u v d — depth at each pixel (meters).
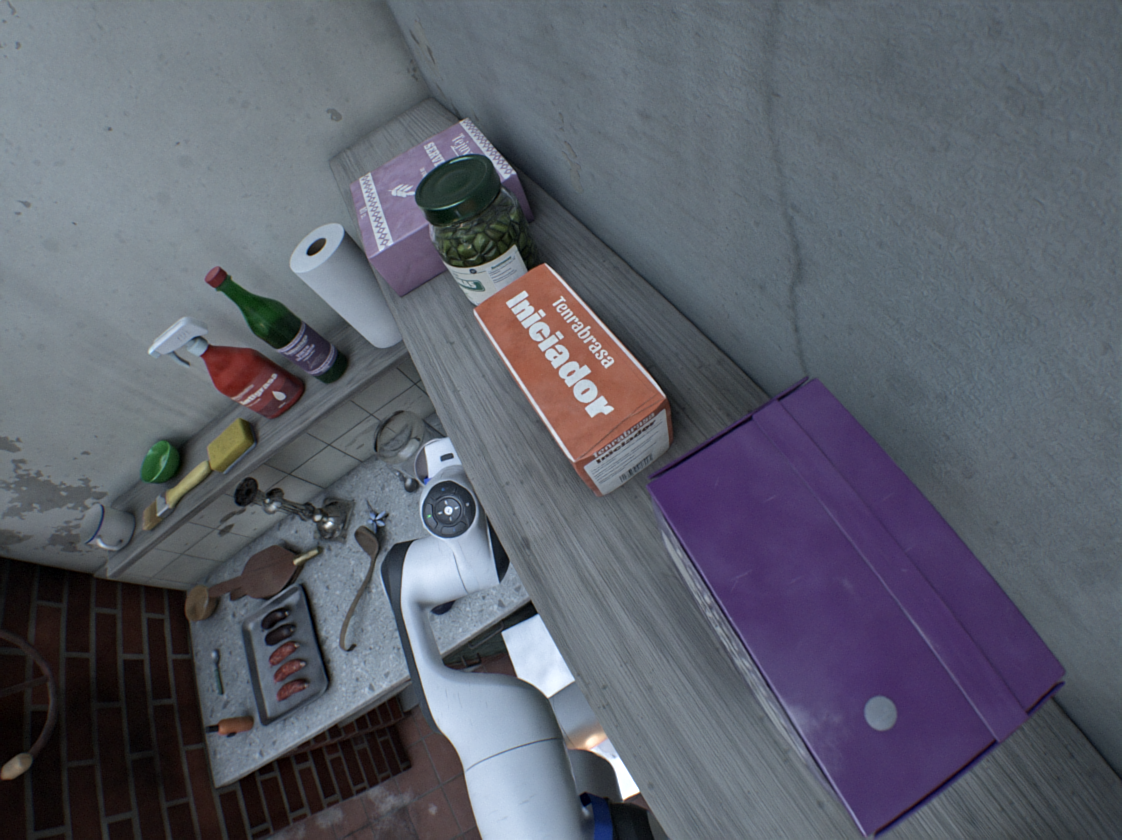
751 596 0.095
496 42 0.323
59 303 0.544
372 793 1.511
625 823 0.355
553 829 0.316
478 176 0.292
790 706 0.082
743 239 0.216
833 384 0.219
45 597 0.768
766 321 0.243
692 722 0.209
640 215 0.303
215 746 0.912
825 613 0.089
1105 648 0.127
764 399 0.288
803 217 0.170
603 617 0.247
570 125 0.309
